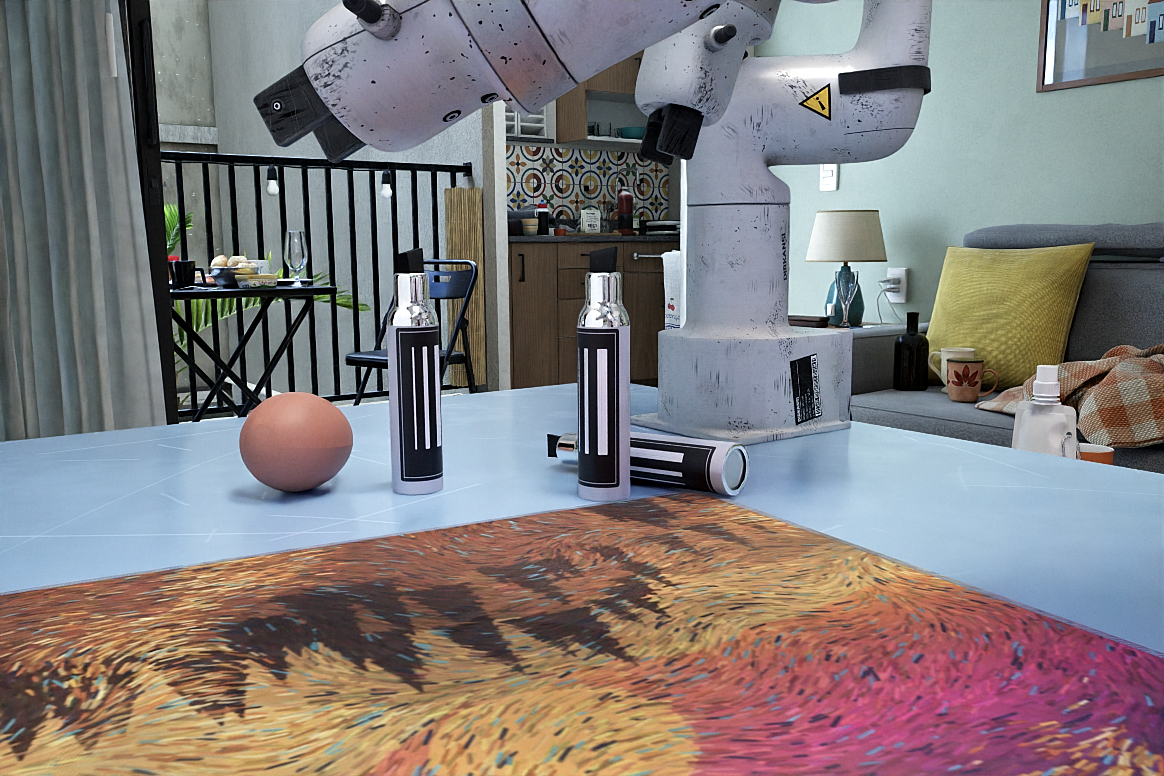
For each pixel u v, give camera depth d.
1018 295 2.663
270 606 0.403
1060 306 2.606
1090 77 2.917
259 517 0.544
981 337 2.717
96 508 0.566
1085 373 2.218
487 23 0.326
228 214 7.492
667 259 4.536
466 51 0.330
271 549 0.486
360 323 5.747
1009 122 3.133
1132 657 0.348
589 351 0.560
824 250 3.331
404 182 4.952
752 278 0.752
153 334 2.647
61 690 0.329
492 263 4.426
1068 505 0.555
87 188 2.479
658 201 6.257
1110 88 2.881
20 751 0.289
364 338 5.721
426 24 0.328
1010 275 2.703
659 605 0.400
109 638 0.372
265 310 3.653
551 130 5.747
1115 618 0.388
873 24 0.724
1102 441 2.039
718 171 0.745
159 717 0.309
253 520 0.538
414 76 0.339
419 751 0.286
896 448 0.712
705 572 0.440
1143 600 0.408
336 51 0.334
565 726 0.300
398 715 0.308
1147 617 0.389
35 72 2.518
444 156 4.606
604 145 5.908
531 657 0.351
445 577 0.437
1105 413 2.064
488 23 0.326
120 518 0.545
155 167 2.718
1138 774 0.272
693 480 0.576
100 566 0.462
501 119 4.373
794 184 3.852
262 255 3.947
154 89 2.699
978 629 0.373
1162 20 2.750
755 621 0.383
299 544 0.493
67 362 2.622
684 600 0.406
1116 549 0.475
